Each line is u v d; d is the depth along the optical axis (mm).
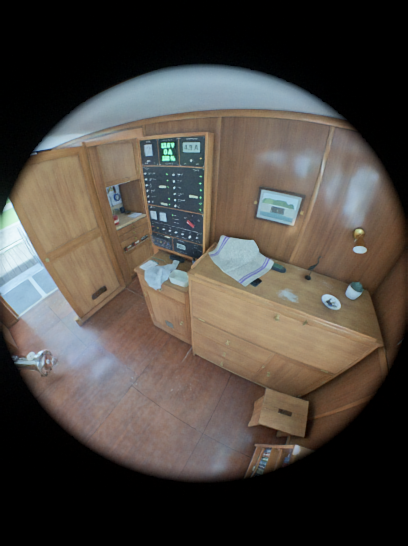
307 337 819
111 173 1727
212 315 1118
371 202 654
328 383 991
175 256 1524
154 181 1138
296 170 765
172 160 979
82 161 1338
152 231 1454
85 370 1508
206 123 822
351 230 779
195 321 1275
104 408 1255
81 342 1754
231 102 607
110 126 1063
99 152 1491
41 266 2823
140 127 1000
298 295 855
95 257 1886
